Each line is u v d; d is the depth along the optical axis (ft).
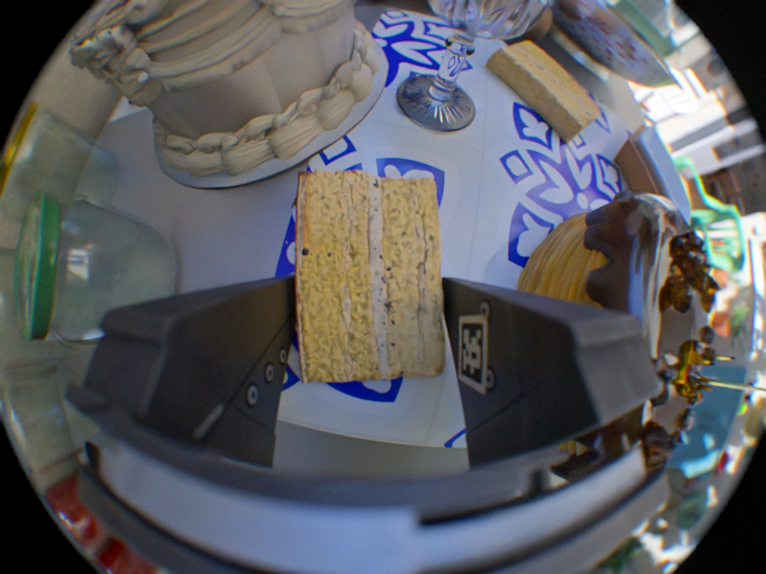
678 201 0.459
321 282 0.356
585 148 0.529
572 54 0.582
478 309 0.264
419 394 0.447
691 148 2.765
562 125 0.480
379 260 0.365
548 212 0.495
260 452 0.207
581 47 0.499
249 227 0.434
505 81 0.504
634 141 0.429
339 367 0.351
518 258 0.480
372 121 0.464
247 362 0.207
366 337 0.358
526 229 0.486
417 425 0.444
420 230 0.374
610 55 0.384
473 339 0.272
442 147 0.476
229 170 0.407
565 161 0.513
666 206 0.241
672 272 0.209
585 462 0.231
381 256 0.364
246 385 0.200
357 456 0.433
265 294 0.257
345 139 0.456
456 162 0.477
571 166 0.515
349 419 0.432
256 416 0.212
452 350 0.347
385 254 0.367
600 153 0.538
